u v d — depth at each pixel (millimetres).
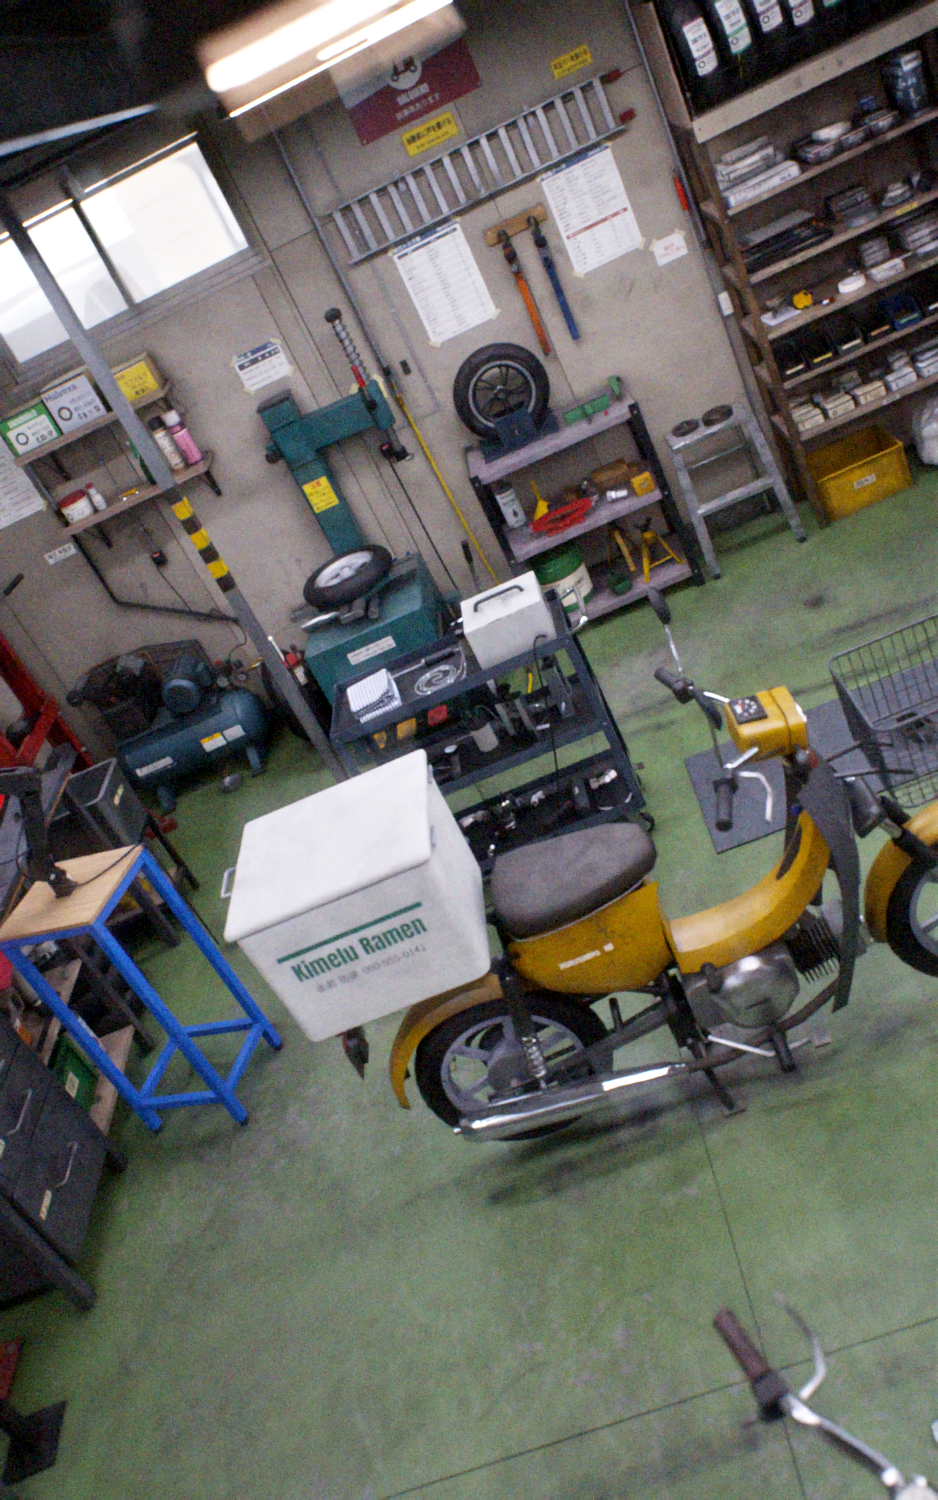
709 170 4595
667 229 5071
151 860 3634
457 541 5669
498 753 3999
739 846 3843
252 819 5388
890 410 5483
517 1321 2822
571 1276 2857
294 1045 3986
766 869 3704
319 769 5503
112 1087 3986
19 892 3907
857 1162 2780
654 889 2750
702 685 4701
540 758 4774
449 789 3923
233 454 5413
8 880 3835
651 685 4863
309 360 5235
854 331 5008
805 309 4959
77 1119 3674
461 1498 2543
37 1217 3324
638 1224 2893
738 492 5262
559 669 3986
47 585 5653
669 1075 2888
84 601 5701
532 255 5088
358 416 5175
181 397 5281
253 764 5731
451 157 4892
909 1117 2816
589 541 5708
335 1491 2675
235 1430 2907
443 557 5702
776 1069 3086
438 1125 3426
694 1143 3011
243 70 691
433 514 5600
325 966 2643
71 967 4051
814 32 4408
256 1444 2852
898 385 5065
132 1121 4026
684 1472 2396
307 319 5157
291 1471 2758
